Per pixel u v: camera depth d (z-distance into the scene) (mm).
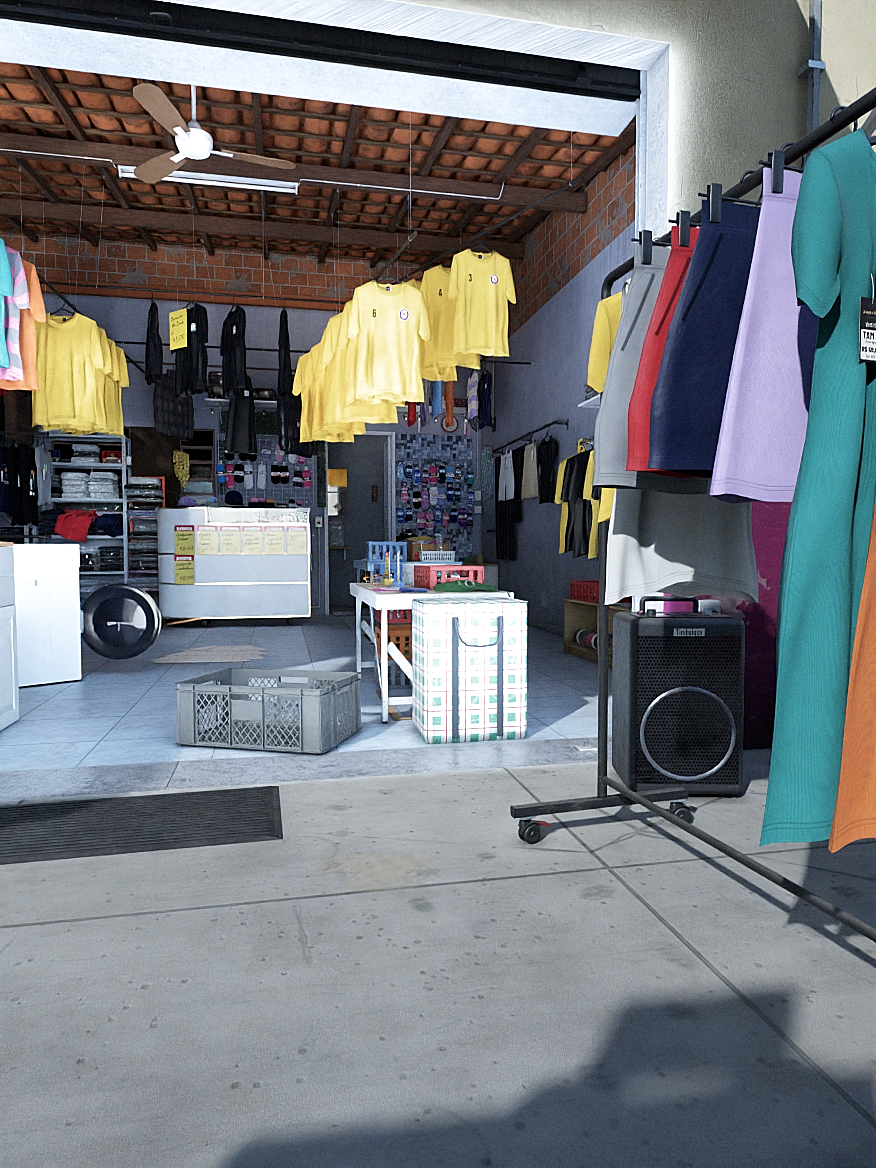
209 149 3830
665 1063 1071
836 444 1005
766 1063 1070
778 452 1141
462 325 4901
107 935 1433
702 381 1238
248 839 1902
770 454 1139
